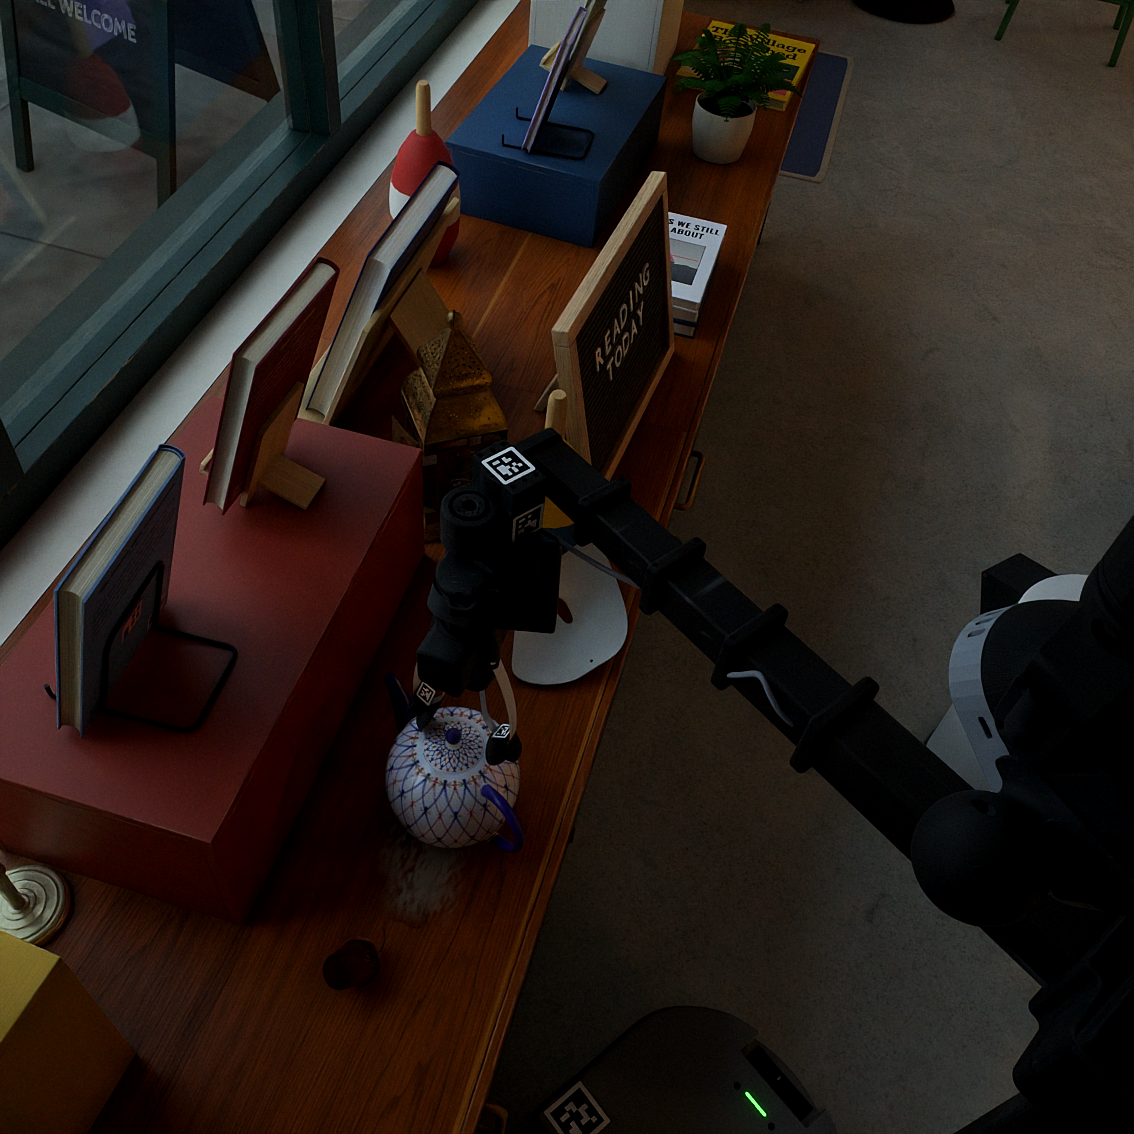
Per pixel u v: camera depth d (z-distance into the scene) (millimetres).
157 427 1498
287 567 1113
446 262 1804
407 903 1086
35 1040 790
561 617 1337
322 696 1115
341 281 1748
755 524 2224
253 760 967
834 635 2051
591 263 1835
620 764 1833
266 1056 984
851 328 2689
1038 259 2961
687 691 1941
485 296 1752
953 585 2157
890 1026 1584
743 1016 1577
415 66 2211
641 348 1544
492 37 2363
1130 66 3828
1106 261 2982
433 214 1381
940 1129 1499
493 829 1075
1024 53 3830
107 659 908
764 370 2554
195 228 1706
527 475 794
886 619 2086
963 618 2103
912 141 3343
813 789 1831
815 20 3874
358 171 1967
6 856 1086
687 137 2142
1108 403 2574
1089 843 372
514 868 1119
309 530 1148
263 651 1043
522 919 1085
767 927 1667
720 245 1808
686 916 1669
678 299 1677
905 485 2335
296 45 1803
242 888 1026
